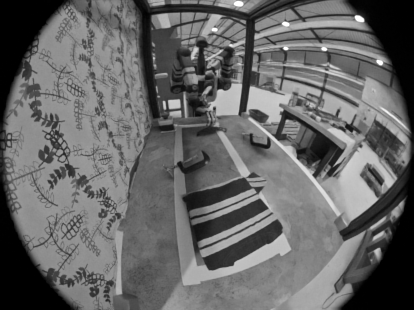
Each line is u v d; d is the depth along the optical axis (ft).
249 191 0.892
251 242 0.583
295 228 0.608
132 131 1.163
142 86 1.478
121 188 0.772
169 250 0.551
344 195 2.846
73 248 0.165
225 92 20.819
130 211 0.739
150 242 0.575
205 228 0.655
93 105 0.511
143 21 0.859
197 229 0.635
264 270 0.418
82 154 0.394
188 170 1.087
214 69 2.039
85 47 0.269
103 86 0.600
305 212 0.693
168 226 0.689
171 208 0.807
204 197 0.841
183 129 1.842
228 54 1.950
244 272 0.431
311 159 4.081
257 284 0.349
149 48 1.202
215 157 1.297
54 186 0.201
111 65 0.627
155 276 0.392
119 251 1.912
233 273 0.435
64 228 0.175
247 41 1.392
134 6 0.520
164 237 0.620
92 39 0.293
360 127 2.184
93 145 0.507
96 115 0.555
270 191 0.918
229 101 14.362
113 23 0.393
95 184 0.472
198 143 1.518
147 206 0.798
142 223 0.678
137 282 0.328
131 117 1.126
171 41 4.214
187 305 0.260
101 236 0.408
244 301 0.268
